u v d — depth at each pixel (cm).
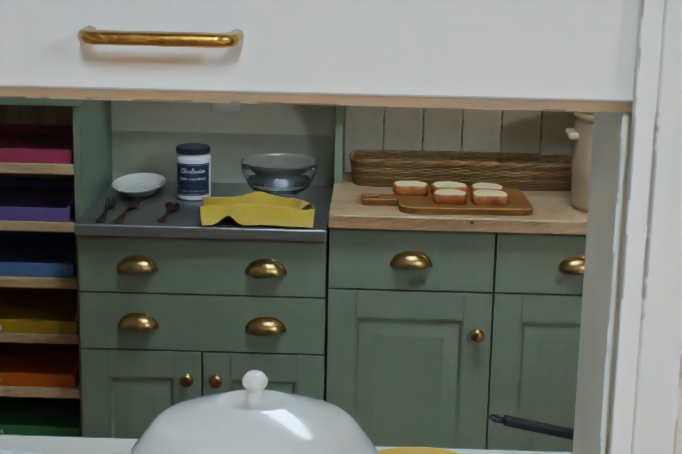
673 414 118.2
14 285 357.9
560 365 348.2
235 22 112.9
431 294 344.7
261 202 349.7
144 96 117.4
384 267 343.4
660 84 111.6
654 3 110.0
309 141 387.3
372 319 347.2
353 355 349.2
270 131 387.0
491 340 349.0
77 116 346.8
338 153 371.9
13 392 364.9
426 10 112.2
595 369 127.1
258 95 117.1
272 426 152.1
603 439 123.5
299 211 344.4
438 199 343.5
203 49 113.5
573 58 112.7
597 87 113.2
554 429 185.1
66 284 357.4
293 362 350.1
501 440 353.4
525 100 116.5
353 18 112.5
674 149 112.7
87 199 358.0
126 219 345.9
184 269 345.2
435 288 344.3
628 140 117.0
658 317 116.2
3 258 371.7
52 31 113.5
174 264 344.9
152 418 355.0
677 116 112.1
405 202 344.4
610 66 112.8
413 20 112.4
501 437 353.2
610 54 112.6
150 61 113.9
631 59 112.6
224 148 388.5
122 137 388.7
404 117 383.2
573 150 347.4
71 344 396.3
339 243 342.3
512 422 184.5
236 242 343.1
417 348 348.3
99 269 345.8
